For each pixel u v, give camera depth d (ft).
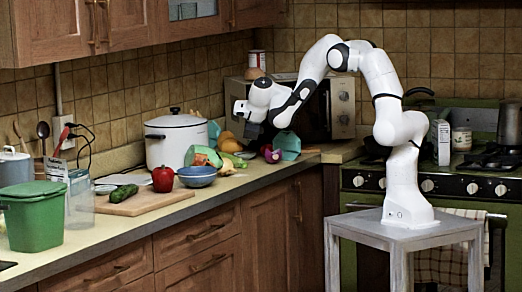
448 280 15.067
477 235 13.772
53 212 11.453
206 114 17.320
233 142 16.026
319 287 16.626
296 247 15.880
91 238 11.855
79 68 14.564
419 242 13.353
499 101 15.998
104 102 15.072
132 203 13.048
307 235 16.153
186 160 14.591
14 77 13.507
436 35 16.986
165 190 13.480
